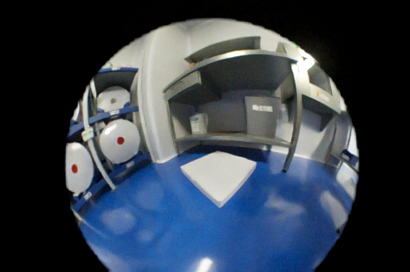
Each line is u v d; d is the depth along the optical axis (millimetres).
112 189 314
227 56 144
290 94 268
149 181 453
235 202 288
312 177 254
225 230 189
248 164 457
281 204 215
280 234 117
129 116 583
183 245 142
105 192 257
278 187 301
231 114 838
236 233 173
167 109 575
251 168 413
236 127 905
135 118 666
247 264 74
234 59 158
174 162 714
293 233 93
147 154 699
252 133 523
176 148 801
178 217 238
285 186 290
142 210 237
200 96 581
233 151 830
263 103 349
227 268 76
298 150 585
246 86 490
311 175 273
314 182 212
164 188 390
